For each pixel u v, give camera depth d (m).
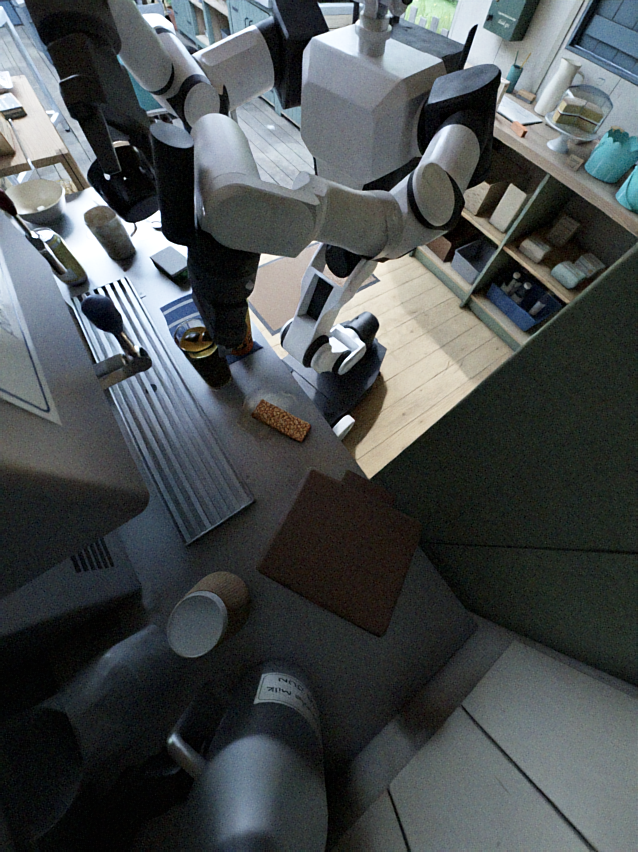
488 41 1.489
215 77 0.485
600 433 0.164
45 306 0.201
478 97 0.404
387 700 0.414
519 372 0.189
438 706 0.377
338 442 0.569
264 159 2.510
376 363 1.536
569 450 0.187
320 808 0.230
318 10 0.495
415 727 0.370
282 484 0.526
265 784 0.219
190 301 0.665
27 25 2.847
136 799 0.300
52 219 0.699
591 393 0.157
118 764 0.353
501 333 1.911
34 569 0.157
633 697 0.234
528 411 0.199
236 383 0.595
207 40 3.275
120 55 0.389
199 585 0.391
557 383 0.171
